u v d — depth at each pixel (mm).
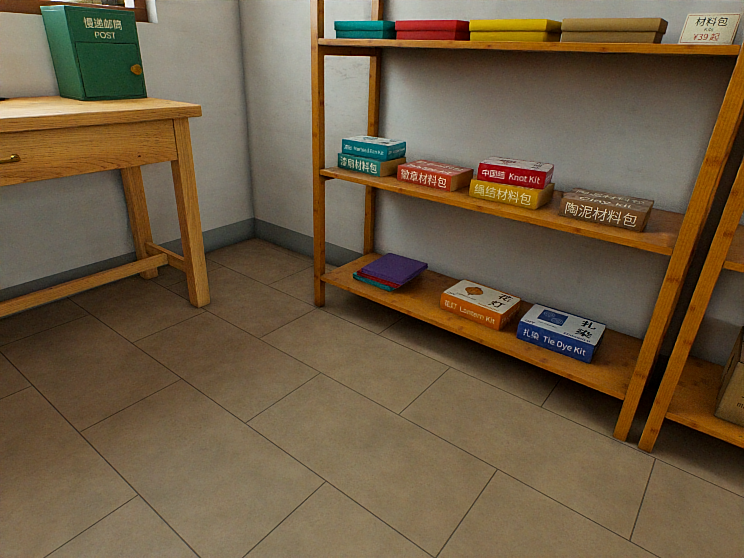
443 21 1278
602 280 1520
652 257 1410
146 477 1129
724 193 1256
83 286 1696
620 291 1496
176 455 1192
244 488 1109
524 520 1057
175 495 1086
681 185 1309
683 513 1088
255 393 1415
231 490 1103
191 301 1881
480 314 1533
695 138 1258
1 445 1204
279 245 2482
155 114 1468
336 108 1966
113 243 1991
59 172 1349
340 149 2022
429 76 1667
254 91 2236
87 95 1558
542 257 1619
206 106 2144
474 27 1232
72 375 1464
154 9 1864
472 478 1157
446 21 1272
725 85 1187
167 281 2066
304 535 1007
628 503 1107
